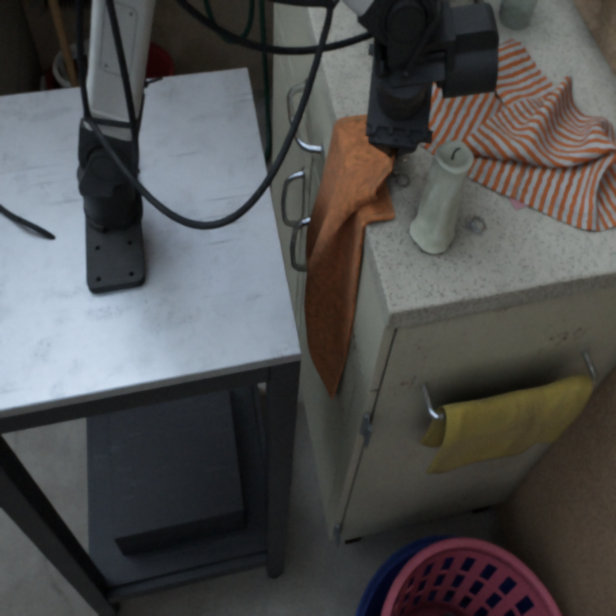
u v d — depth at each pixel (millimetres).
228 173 853
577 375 948
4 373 701
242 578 1469
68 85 1762
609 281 803
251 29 2038
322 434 1352
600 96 934
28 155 848
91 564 1201
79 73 595
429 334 818
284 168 1446
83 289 757
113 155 625
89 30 1920
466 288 763
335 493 1284
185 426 1362
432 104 885
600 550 1149
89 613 1416
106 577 1310
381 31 578
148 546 1322
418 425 1037
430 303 750
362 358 916
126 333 733
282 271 785
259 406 1517
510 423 932
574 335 916
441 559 1254
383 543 1523
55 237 789
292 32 1160
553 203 829
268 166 2055
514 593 1262
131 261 767
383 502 1302
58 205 812
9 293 749
